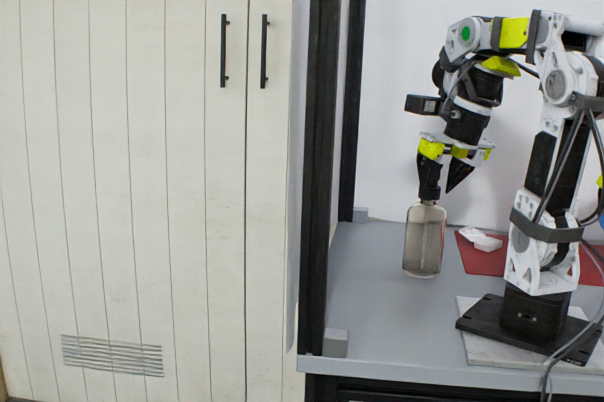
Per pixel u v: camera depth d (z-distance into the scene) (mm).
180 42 1377
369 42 1175
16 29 1398
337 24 603
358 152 1266
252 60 1378
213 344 1692
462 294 959
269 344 1671
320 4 597
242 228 1548
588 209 1248
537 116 1179
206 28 1358
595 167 1211
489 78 836
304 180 673
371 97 1221
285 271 1581
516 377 742
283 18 1331
